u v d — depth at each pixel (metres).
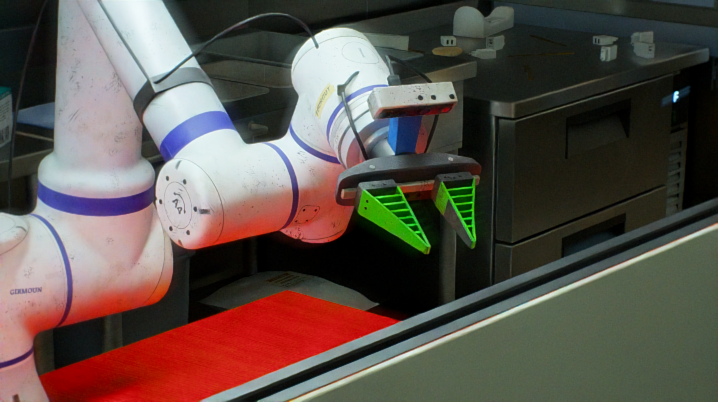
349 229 4.684
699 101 5.764
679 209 5.161
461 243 4.462
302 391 1.030
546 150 4.423
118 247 2.395
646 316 1.307
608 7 5.246
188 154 1.940
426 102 1.826
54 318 2.374
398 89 1.822
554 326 1.211
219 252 4.831
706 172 5.801
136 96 1.988
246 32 4.625
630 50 4.967
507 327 1.167
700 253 1.355
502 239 4.385
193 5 4.520
